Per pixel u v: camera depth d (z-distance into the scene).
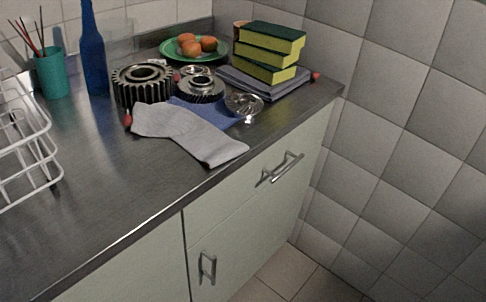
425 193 0.855
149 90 0.658
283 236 1.233
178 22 1.006
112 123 0.626
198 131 0.627
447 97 0.699
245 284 1.245
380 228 1.031
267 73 0.762
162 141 0.596
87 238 0.408
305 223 1.294
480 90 0.630
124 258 0.463
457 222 0.811
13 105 0.646
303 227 1.315
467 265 0.834
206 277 0.788
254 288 1.234
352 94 0.892
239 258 0.925
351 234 1.140
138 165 0.538
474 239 0.787
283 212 1.049
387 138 0.873
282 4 0.908
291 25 0.923
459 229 0.814
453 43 0.631
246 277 1.111
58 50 0.665
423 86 0.733
